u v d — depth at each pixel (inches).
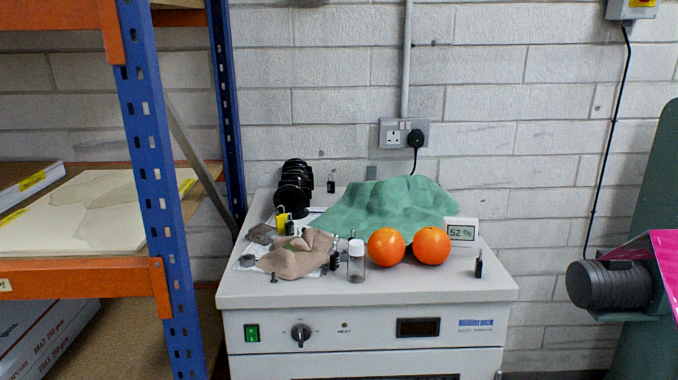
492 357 34.68
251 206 46.40
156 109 24.71
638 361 55.40
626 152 53.28
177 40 46.83
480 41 47.89
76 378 41.63
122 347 45.56
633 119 51.84
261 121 50.39
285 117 50.30
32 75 47.67
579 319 62.53
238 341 33.28
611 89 50.33
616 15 45.16
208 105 49.50
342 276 33.44
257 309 32.24
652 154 49.92
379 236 33.66
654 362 53.65
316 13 46.28
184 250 29.04
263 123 50.48
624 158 53.54
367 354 34.16
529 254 58.22
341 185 53.67
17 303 45.85
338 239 39.14
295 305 31.65
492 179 54.04
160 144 25.37
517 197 55.06
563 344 64.16
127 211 35.61
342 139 51.50
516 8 46.74
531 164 53.46
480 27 47.34
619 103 50.19
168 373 42.10
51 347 42.99
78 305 47.65
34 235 31.72
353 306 32.42
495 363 34.92
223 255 56.81
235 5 45.80
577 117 51.43
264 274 33.83
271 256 34.55
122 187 40.87
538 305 61.39
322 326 33.01
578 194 55.18
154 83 24.50
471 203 55.15
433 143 52.03
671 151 47.17
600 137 52.43
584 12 47.11
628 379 57.30
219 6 44.54
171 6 36.44
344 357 34.19
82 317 48.23
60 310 44.64
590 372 66.38
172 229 27.42
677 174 46.44
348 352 34.12
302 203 41.16
